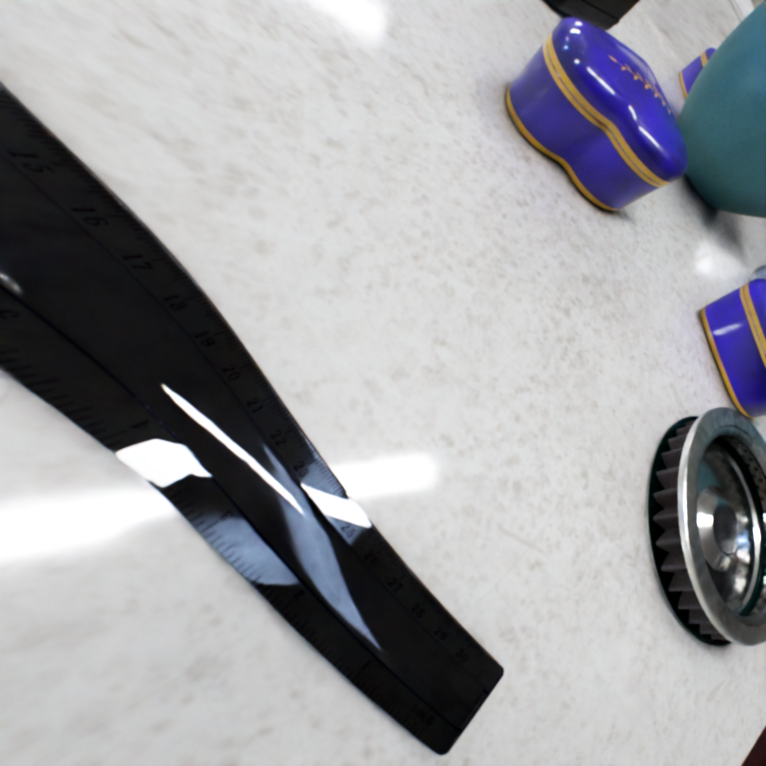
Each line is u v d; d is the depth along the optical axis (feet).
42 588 0.213
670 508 0.699
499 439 0.511
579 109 0.607
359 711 0.316
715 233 1.258
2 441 0.215
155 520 0.248
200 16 0.335
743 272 1.363
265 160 0.347
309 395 0.350
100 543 0.229
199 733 0.241
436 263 0.489
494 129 0.614
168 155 0.295
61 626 0.215
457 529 0.441
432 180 0.503
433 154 0.511
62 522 0.222
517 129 0.658
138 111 0.289
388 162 0.455
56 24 0.272
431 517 0.422
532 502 0.527
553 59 0.561
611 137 0.660
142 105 0.292
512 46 0.700
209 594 0.260
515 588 0.478
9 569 0.208
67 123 0.262
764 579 0.910
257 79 0.356
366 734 0.314
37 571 0.213
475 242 0.543
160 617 0.240
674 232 1.029
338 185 0.401
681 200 1.122
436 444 0.445
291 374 0.340
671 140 0.700
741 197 1.140
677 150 0.713
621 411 0.703
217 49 0.337
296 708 0.282
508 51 0.687
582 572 0.561
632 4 0.965
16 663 0.204
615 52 0.615
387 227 0.443
